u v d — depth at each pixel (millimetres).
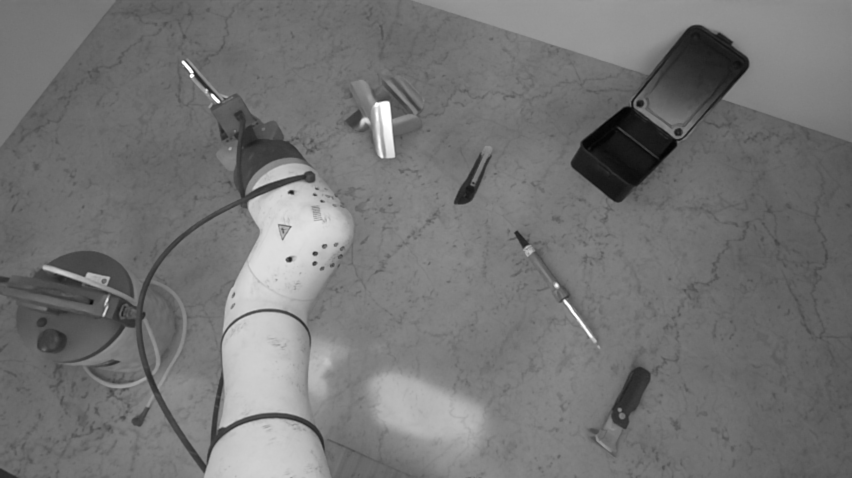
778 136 1256
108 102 1289
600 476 991
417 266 1139
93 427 1020
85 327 879
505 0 1285
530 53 1342
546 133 1258
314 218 642
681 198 1197
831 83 1134
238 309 663
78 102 1289
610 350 1075
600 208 1188
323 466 501
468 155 1236
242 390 558
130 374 1056
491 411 1033
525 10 1288
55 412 1029
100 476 988
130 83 1309
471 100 1291
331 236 648
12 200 1194
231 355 612
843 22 1009
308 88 1303
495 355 1072
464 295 1116
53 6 1244
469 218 1179
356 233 1166
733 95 1268
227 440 500
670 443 1011
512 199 1196
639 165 1208
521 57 1337
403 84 1295
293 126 1264
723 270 1136
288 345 622
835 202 1194
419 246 1155
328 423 1024
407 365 1064
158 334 1012
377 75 1317
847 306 1107
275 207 663
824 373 1058
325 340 1082
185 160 1231
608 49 1295
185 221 1176
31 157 1234
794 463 997
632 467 996
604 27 1242
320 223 642
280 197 667
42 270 914
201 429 1020
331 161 1230
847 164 1230
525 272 1134
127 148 1243
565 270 1136
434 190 1204
